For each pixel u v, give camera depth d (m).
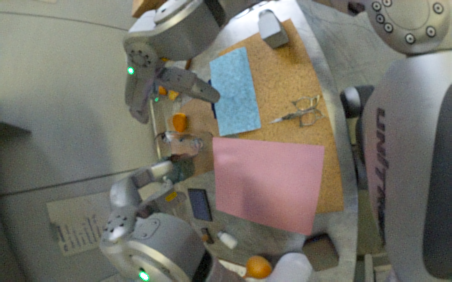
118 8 0.461
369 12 0.076
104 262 0.296
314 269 0.304
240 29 0.393
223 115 0.434
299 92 0.334
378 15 0.069
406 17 0.052
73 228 0.261
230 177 0.451
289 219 0.368
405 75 0.073
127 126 0.483
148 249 0.085
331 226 0.314
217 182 0.478
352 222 0.287
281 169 0.371
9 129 0.139
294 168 0.354
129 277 0.098
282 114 0.359
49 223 0.208
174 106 0.555
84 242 0.272
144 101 0.221
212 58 0.451
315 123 0.323
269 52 0.358
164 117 0.589
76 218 0.278
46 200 0.221
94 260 0.274
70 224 0.258
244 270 0.454
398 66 0.079
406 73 0.071
